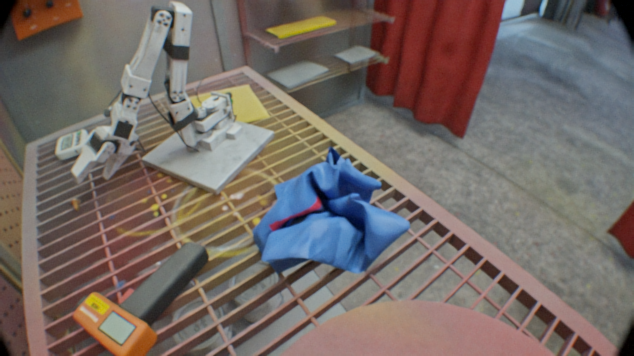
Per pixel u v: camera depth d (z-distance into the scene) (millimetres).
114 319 317
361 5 1895
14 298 662
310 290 396
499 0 1292
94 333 305
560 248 1413
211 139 567
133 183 542
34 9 885
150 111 719
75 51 1128
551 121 2254
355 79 2253
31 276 398
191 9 1325
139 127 694
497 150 1980
